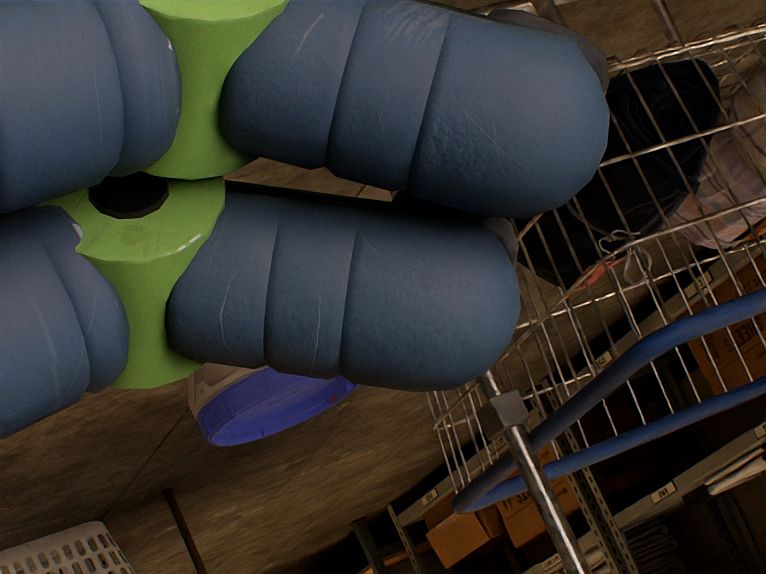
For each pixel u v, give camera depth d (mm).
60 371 121
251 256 123
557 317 4655
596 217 1767
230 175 2639
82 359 122
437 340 123
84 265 121
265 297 123
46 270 119
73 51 110
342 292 123
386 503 6442
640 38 2860
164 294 124
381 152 117
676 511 5693
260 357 127
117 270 121
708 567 5690
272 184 2756
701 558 5711
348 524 6526
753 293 1498
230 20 113
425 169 117
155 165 122
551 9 1610
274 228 124
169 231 122
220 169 123
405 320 122
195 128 119
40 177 112
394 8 117
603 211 1757
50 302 119
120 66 112
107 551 4478
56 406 123
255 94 116
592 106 117
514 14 124
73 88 110
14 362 118
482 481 1794
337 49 115
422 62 115
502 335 126
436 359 124
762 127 1832
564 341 5011
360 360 124
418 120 116
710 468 4814
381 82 115
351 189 2946
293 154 119
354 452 5203
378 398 4626
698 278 4657
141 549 5197
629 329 5286
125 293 123
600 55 123
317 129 117
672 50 1620
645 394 5750
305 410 3140
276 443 4601
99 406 3520
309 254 123
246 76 116
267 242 123
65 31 110
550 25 123
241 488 4972
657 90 1665
